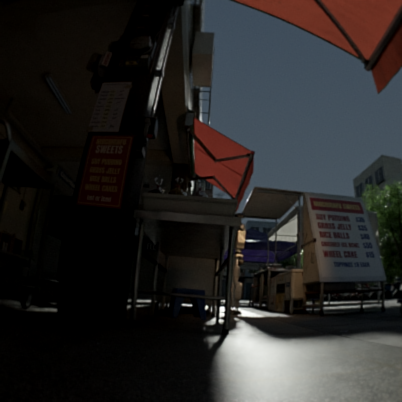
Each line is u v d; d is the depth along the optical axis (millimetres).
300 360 812
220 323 2114
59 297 1396
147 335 1202
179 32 2997
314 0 1720
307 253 3701
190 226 1710
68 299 1385
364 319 2223
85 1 2508
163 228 1817
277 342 1214
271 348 1057
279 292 4470
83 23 3102
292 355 901
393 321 1769
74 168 7933
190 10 3478
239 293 3449
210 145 5168
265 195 6129
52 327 953
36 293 1749
